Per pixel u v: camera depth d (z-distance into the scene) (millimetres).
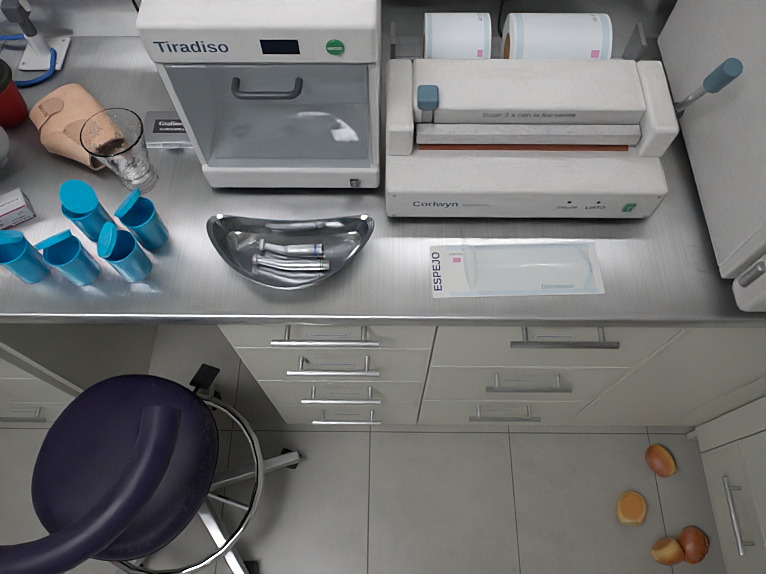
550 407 1417
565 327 943
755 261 814
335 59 706
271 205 950
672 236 921
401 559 1538
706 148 907
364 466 1641
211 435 1142
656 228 928
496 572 1524
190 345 1800
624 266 898
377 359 1098
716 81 746
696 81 937
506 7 1054
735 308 867
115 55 1097
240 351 1064
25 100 1050
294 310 869
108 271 899
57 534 852
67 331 1313
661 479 1622
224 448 1665
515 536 1561
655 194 862
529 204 888
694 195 954
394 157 885
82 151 941
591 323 868
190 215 942
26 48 1095
